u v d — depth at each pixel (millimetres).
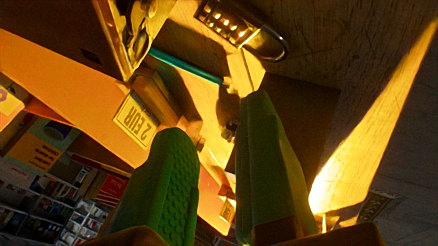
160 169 119
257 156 96
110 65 156
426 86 1322
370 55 260
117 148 516
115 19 131
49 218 6235
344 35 252
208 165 806
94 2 114
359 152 413
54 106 397
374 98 306
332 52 274
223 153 661
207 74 381
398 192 2365
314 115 304
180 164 135
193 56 370
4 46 329
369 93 302
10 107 510
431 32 219
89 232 9494
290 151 109
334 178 529
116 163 709
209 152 698
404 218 2796
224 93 420
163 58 384
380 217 3036
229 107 452
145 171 121
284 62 311
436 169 1864
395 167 2045
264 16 262
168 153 127
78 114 432
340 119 362
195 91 451
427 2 202
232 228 8522
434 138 1611
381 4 216
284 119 307
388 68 265
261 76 349
